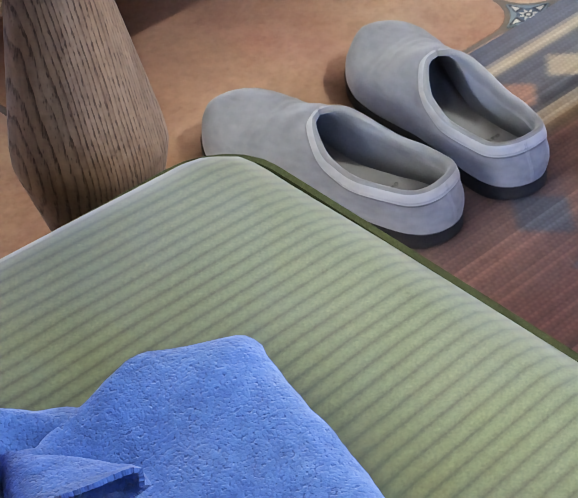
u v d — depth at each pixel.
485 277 1.308
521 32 1.603
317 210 0.681
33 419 0.567
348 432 0.574
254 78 1.559
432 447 0.567
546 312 1.272
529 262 1.321
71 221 0.702
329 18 1.643
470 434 0.571
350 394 0.588
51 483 0.518
